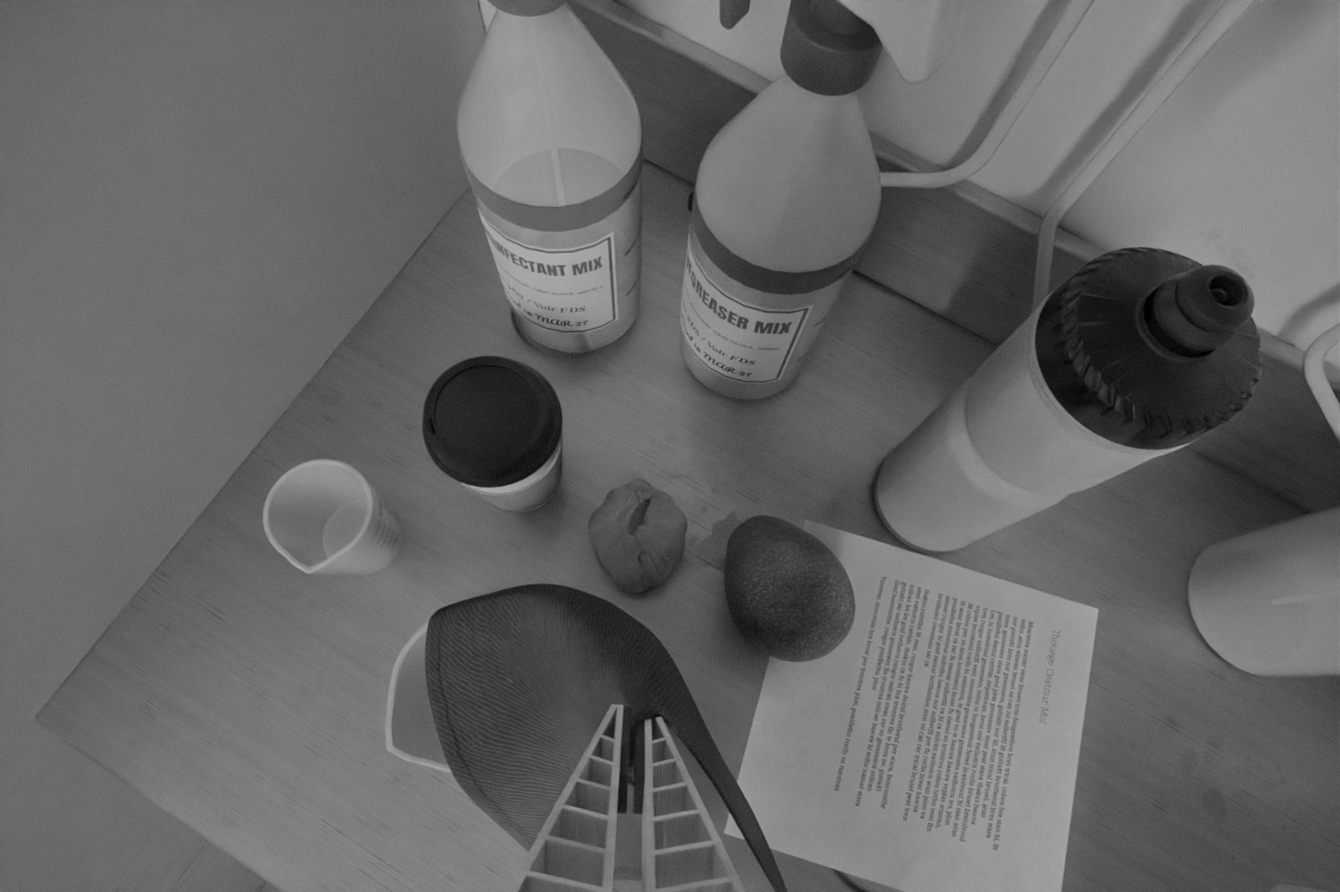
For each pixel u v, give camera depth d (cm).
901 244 44.5
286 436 43.8
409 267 47.4
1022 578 43.6
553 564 42.5
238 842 37.6
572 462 44.2
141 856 66.4
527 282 38.8
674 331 47.1
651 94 44.8
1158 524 45.0
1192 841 39.9
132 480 42.6
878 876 38.6
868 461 45.2
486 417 33.6
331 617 41.0
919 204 41.1
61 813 52.8
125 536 44.4
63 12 27.7
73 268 33.1
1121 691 42.0
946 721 41.0
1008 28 32.0
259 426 50.2
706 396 45.9
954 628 42.5
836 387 46.5
